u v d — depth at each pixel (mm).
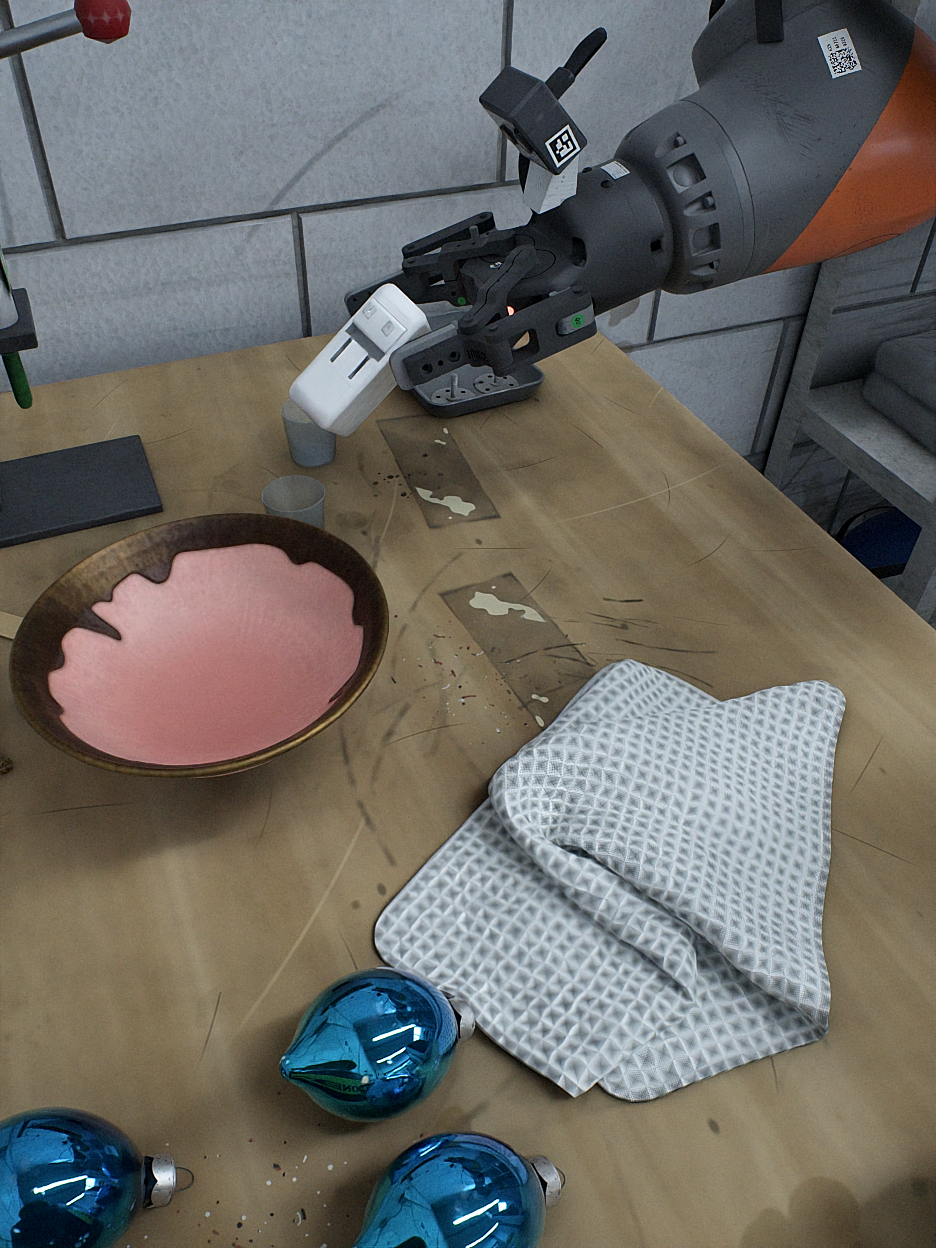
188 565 521
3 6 659
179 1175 366
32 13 664
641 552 656
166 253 812
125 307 827
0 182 725
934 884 469
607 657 581
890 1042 410
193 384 808
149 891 457
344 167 826
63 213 758
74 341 828
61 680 455
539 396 806
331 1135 378
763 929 428
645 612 611
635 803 472
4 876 460
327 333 922
